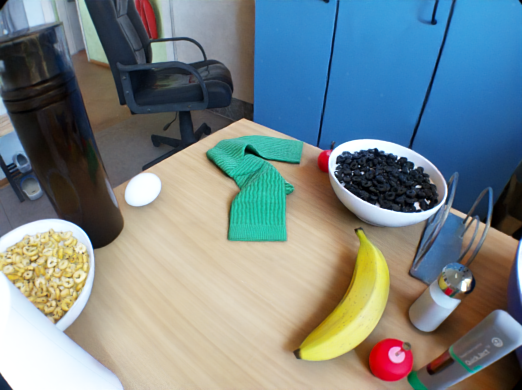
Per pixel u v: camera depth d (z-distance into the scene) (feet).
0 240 0.843
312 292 0.991
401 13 2.745
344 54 3.443
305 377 0.766
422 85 3.029
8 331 0.318
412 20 2.713
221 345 0.838
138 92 4.276
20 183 4.880
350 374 0.769
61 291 0.760
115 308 0.906
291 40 3.797
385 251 1.133
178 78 4.934
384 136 3.685
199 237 1.170
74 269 0.808
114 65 3.722
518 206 3.807
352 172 1.257
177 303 0.941
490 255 1.102
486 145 2.857
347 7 3.081
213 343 0.841
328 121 4.130
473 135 2.909
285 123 4.660
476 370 0.520
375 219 1.066
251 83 6.178
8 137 4.838
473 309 0.911
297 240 1.173
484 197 3.145
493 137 2.761
